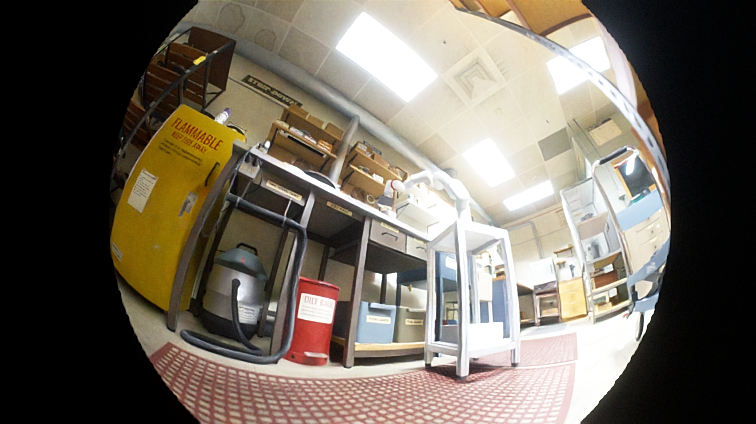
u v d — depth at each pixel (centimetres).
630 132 116.6
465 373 63.9
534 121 227.5
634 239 89.7
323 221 134.1
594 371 26.0
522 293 375.0
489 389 47.3
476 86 207.2
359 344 85.7
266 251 129.8
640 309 20.9
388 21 150.2
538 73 166.6
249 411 20.0
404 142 260.5
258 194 110.2
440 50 173.6
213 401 15.6
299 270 78.8
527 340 148.1
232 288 67.9
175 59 61.0
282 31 151.0
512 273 96.4
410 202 229.3
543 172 310.1
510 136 259.8
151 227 48.2
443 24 146.8
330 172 182.6
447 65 188.3
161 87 56.4
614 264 156.8
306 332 76.2
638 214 41.2
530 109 213.4
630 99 9.7
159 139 56.3
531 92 191.7
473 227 103.4
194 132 74.7
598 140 165.6
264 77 172.9
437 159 323.0
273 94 174.7
